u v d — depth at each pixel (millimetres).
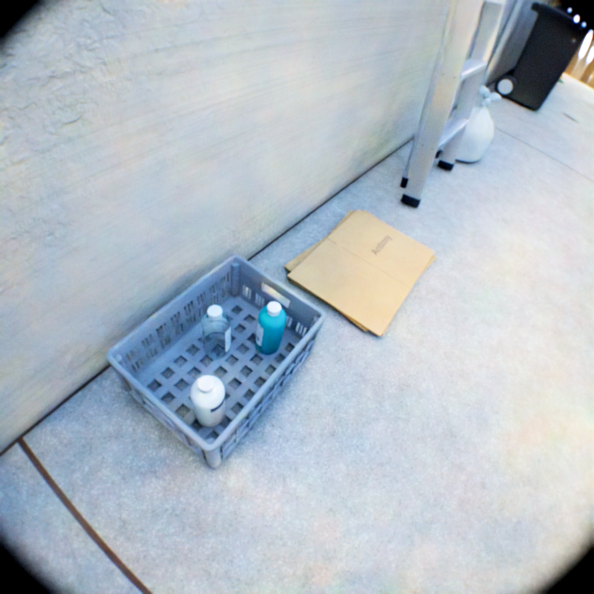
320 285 1063
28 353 594
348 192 1449
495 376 981
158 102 533
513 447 848
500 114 2518
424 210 1457
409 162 1372
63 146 447
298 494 714
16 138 387
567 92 3834
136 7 408
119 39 419
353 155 1345
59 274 564
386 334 1016
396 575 637
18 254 479
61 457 675
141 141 552
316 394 865
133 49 445
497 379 975
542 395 962
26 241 479
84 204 531
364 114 1205
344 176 1396
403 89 1366
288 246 1186
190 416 770
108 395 778
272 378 692
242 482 712
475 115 1660
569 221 1647
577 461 841
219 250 948
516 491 775
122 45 428
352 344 975
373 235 1257
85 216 545
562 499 770
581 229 1623
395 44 1072
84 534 596
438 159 1790
